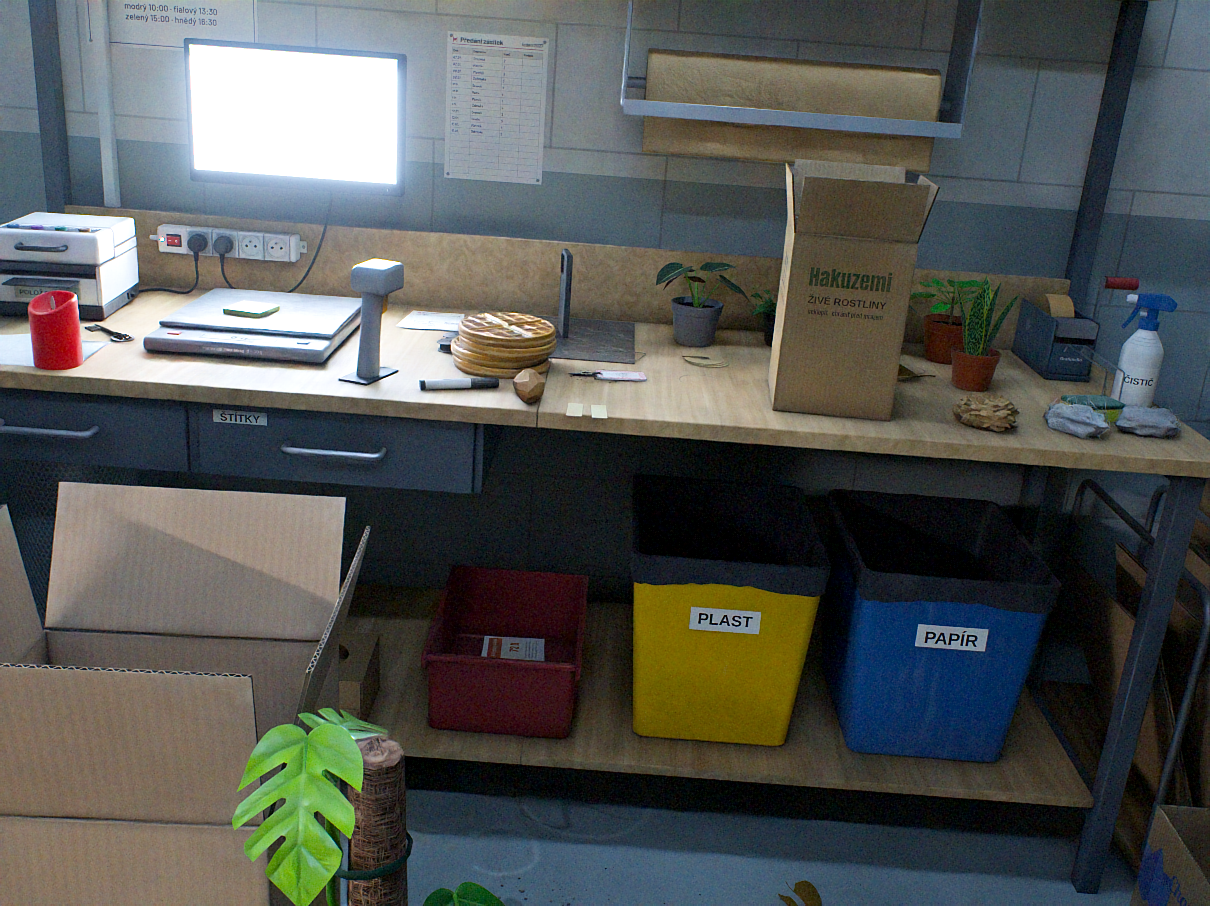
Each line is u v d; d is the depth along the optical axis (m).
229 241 2.454
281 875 0.527
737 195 2.506
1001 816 2.440
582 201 2.520
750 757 2.230
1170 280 2.541
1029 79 2.410
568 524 2.776
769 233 2.532
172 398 1.902
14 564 0.946
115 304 2.284
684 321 2.344
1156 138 2.442
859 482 2.719
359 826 0.615
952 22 2.378
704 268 2.383
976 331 2.161
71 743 0.729
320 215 2.546
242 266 2.522
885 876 2.235
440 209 2.534
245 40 2.422
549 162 2.494
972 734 2.238
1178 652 2.210
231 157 2.373
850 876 2.228
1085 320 2.302
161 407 1.939
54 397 1.939
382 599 2.735
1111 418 2.054
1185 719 2.111
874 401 1.958
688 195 2.509
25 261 2.176
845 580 2.304
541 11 2.393
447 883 2.132
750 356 2.322
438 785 2.405
